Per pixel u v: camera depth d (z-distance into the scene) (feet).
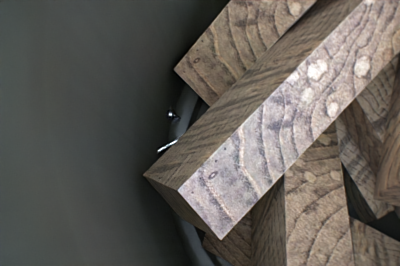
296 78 0.875
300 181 0.931
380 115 1.042
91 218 0.634
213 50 1.060
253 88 0.923
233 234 1.058
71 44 0.666
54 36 0.616
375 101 1.047
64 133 0.622
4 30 0.532
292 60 0.907
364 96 1.048
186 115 1.255
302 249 0.840
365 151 1.104
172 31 1.051
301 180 0.933
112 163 0.804
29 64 0.559
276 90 0.866
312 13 1.003
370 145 1.076
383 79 1.057
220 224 0.852
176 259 1.046
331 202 0.918
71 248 0.538
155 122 1.113
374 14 0.914
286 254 0.827
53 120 0.595
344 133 1.139
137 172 0.957
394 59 1.067
